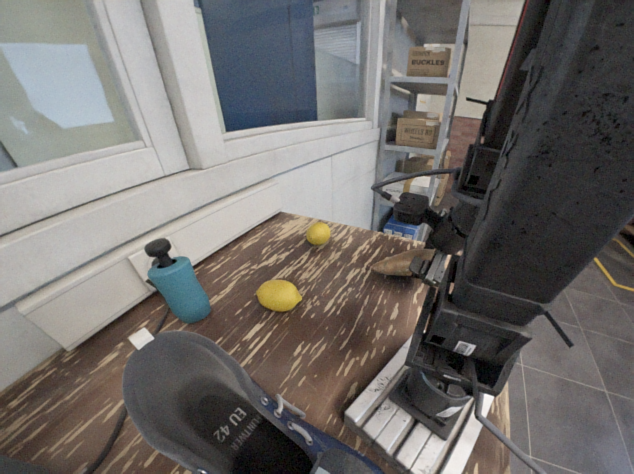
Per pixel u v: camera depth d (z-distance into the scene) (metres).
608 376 1.056
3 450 0.186
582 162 0.062
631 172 0.057
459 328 0.154
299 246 0.545
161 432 0.144
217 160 0.475
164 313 0.362
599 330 1.316
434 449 0.190
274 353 0.318
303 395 0.271
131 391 0.150
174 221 0.431
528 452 0.821
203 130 0.421
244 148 0.540
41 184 0.256
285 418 0.169
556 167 0.067
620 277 1.786
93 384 0.262
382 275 0.460
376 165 1.539
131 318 0.359
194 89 0.374
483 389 0.164
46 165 0.256
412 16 1.112
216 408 0.236
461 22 0.882
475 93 2.669
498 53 2.302
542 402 0.983
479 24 2.187
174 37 0.310
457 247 0.326
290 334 0.345
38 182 0.252
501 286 0.113
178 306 0.321
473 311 0.136
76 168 0.288
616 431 0.836
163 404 0.184
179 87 0.351
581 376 1.072
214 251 0.517
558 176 0.069
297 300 0.370
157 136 0.380
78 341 0.301
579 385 1.033
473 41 2.336
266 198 0.625
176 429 0.168
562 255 0.087
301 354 0.318
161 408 0.178
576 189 0.068
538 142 0.065
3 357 0.239
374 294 0.416
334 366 0.304
